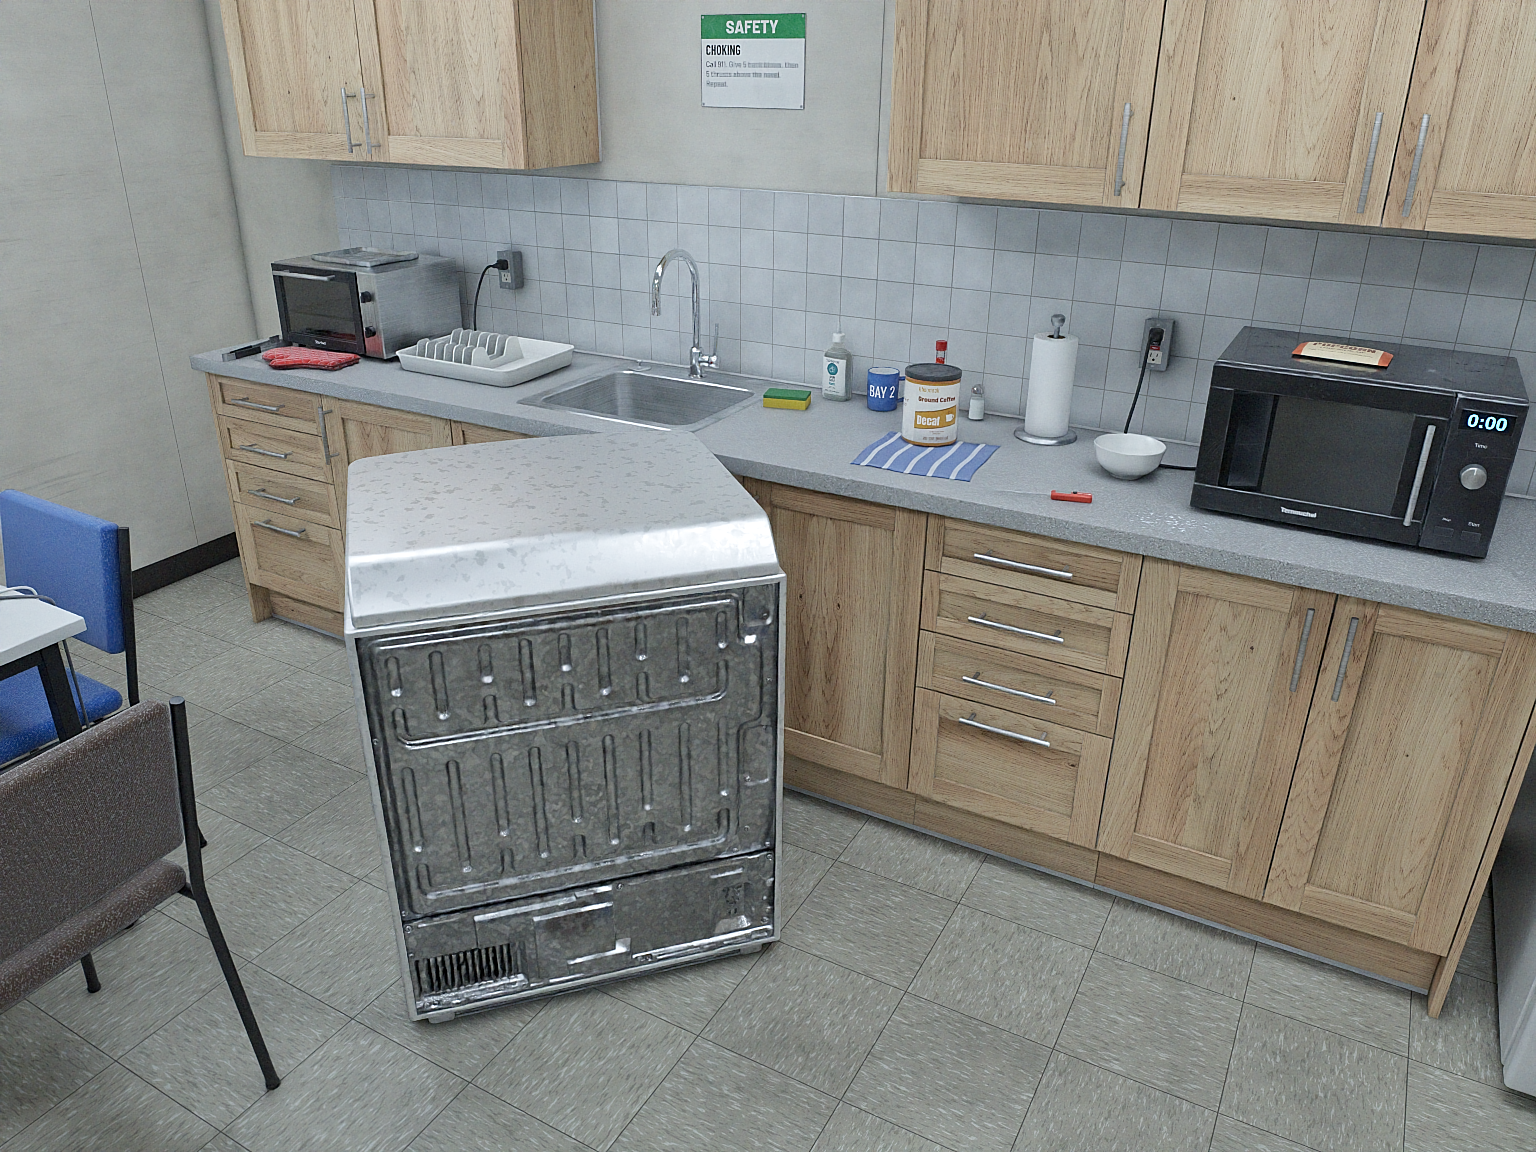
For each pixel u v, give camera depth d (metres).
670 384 3.113
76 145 3.387
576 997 2.239
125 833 1.680
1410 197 1.909
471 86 2.849
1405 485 1.995
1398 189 1.950
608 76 3.008
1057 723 2.382
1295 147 2.012
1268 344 2.230
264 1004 2.207
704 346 3.161
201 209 3.798
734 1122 1.974
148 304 3.707
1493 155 1.870
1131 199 2.174
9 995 1.616
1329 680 2.062
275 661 3.487
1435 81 1.866
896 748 2.607
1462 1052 2.114
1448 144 1.896
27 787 1.492
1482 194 1.891
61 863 1.588
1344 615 2.007
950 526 2.333
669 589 1.934
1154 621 2.189
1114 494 2.295
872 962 2.337
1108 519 2.166
